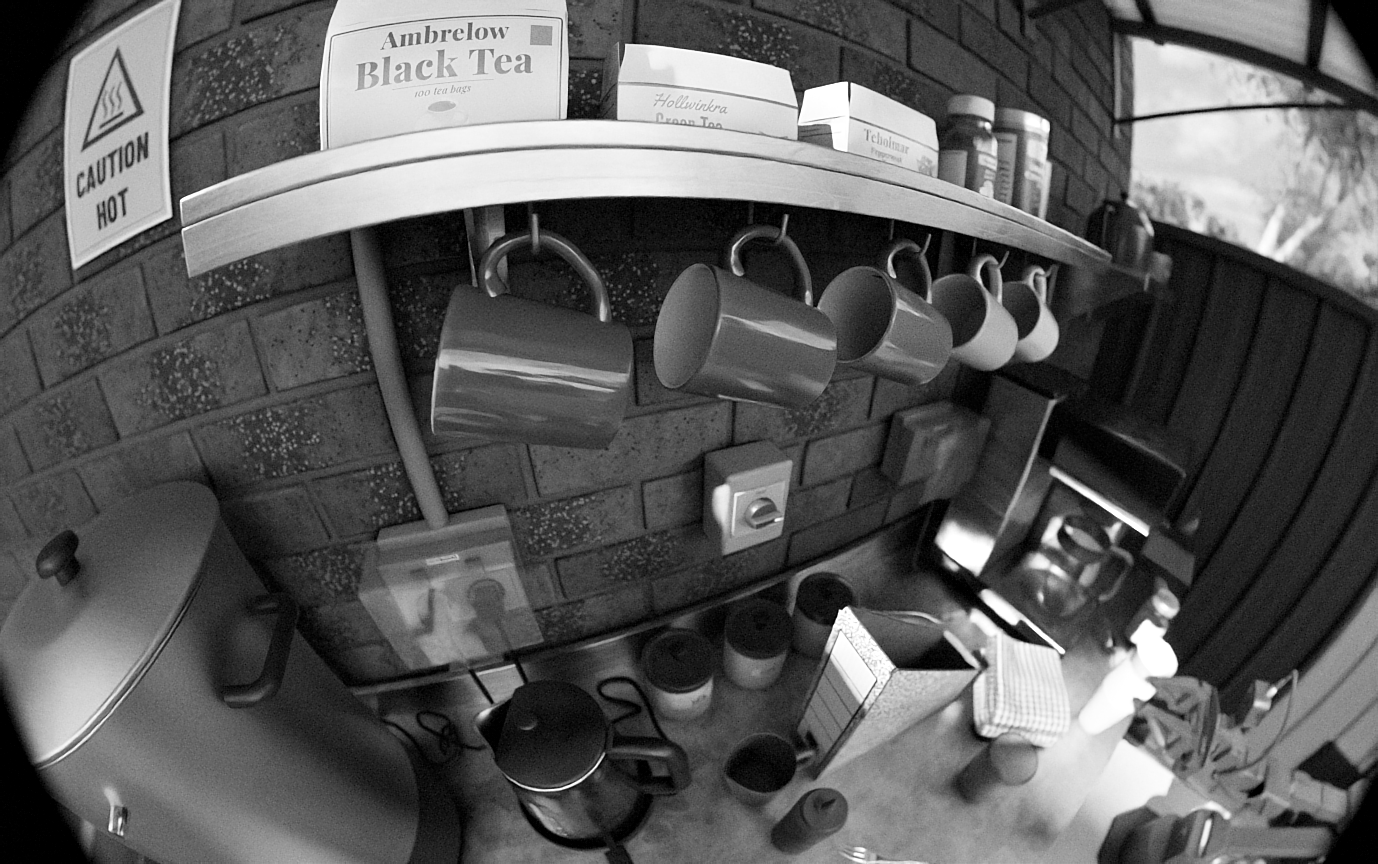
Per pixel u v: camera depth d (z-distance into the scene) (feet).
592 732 1.059
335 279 0.857
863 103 0.861
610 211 1.132
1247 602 1.909
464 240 0.987
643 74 0.689
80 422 0.416
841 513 2.353
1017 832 1.030
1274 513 1.732
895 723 1.369
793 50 1.088
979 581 2.282
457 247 0.986
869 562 2.634
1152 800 1.010
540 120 0.403
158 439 0.662
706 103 0.760
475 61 0.531
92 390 0.437
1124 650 1.725
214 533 0.514
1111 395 3.522
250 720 0.428
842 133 0.893
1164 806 0.932
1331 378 1.077
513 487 1.384
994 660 1.708
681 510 1.765
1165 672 1.086
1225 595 2.197
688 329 0.947
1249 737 1.415
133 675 0.197
